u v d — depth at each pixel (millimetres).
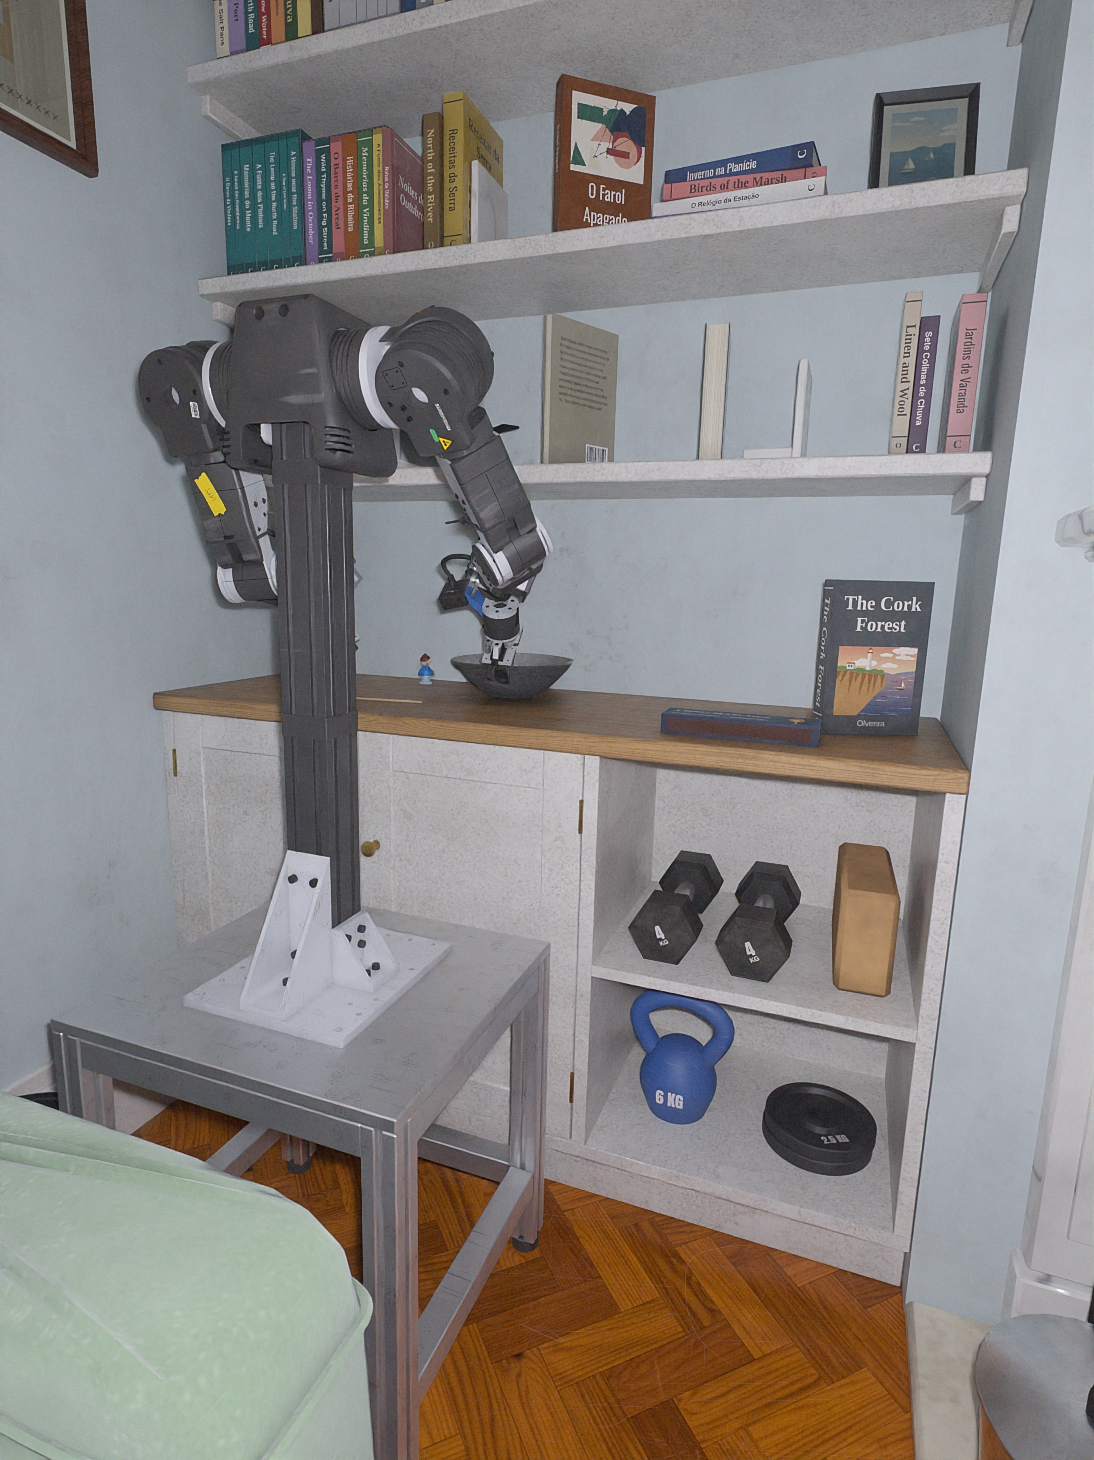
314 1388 420
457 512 1563
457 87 1313
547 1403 960
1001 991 980
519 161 1410
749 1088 1384
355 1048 852
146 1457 374
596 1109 1280
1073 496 870
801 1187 1161
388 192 1265
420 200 1341
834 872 1393
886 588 1107
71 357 1184
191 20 1330
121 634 1306
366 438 853
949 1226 1051
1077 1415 692
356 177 1296
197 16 1340
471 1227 1215
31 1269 426
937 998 1010
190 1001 922
